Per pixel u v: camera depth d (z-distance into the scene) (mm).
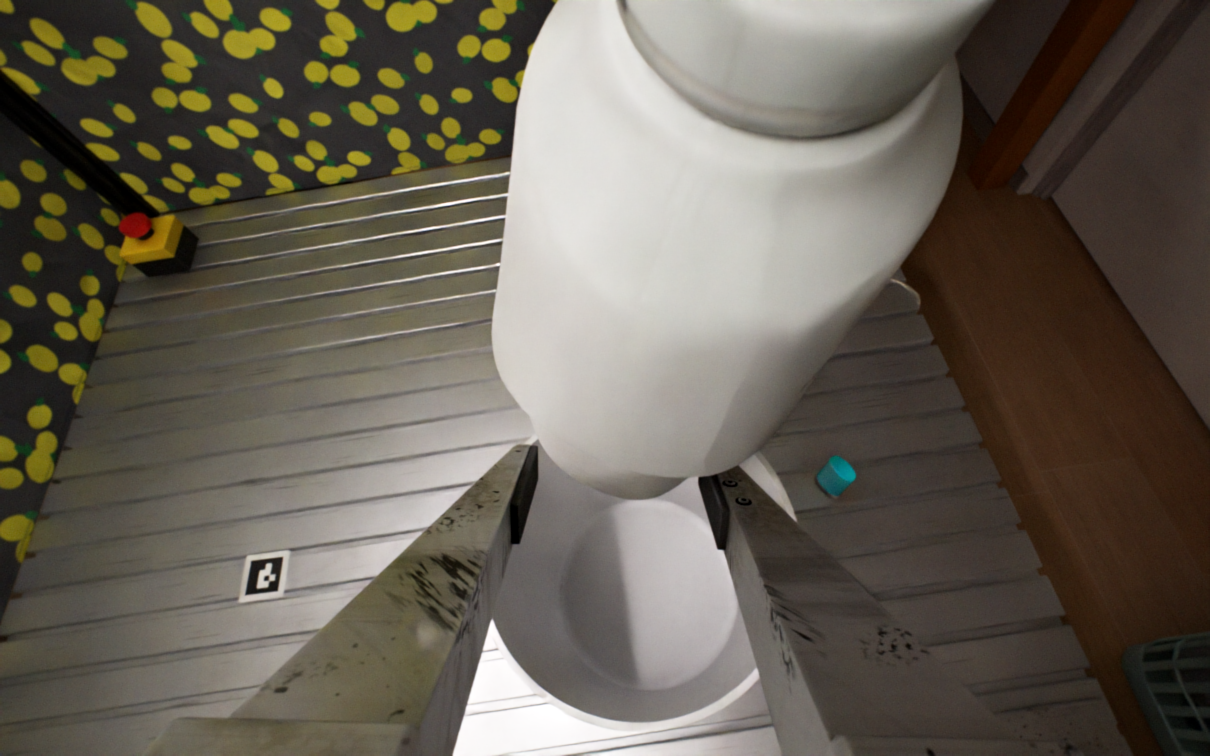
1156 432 1381
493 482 130
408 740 62
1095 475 1347
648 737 543
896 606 566
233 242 893
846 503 617
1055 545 1284
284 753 60
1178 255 1373
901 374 682
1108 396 1434
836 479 576
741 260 52
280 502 675
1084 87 1471
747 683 325
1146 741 1106
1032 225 1698
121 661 618
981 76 1840
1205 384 1356
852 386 681
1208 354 1338
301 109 806
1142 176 1433
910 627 556
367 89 793
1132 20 1320
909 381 689
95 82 736
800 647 81
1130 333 1508
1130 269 1504
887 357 694
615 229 52
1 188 712
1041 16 1571
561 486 498
